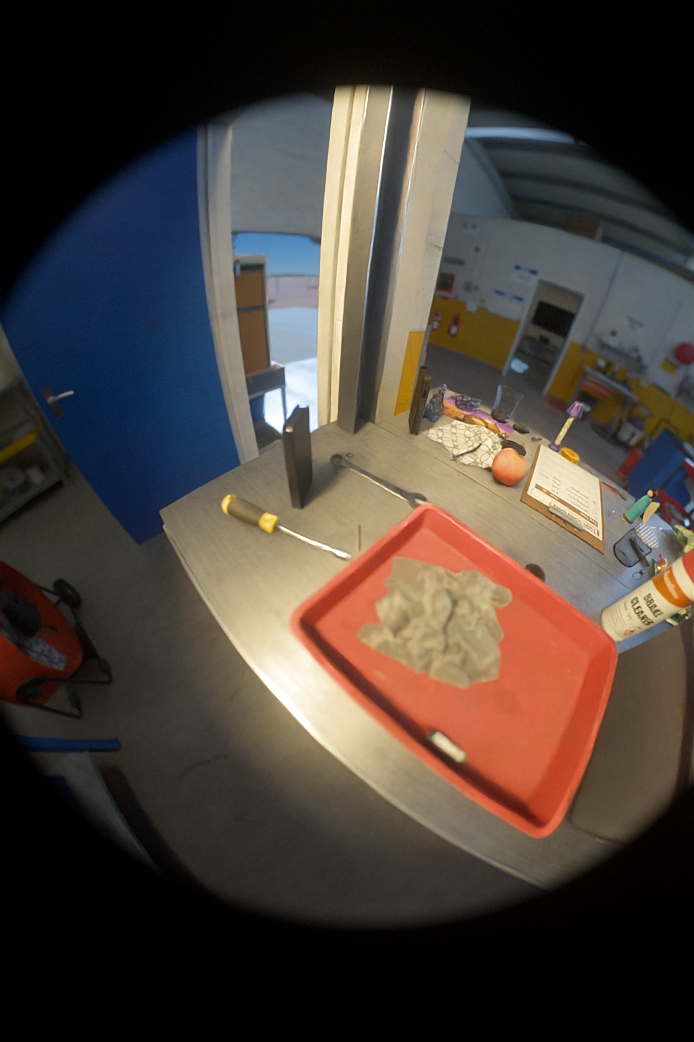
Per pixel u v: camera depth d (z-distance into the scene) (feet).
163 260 2.019
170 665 3.071
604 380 10.033
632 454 7.992
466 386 12.223
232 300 3.177
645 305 7.359
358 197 0.860
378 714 0.681
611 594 1.223
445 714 0.804
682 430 8.906
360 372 1.839
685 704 0.415
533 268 10.161
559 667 0.929
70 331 1.720
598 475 2.151
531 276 10.521
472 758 0.688
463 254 12.023
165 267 2.100
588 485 1.957
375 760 0.686
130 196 1.176
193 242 2.100
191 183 1.496
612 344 9.435
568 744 0.654
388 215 1.033
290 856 1.632
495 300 12.726
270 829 1.852
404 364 1.923
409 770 0.667
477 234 10.686
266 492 1.472
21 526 3.811
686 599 0.657
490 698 0.847
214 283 2.768
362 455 1.805
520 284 11.212
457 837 0.491
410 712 0.805
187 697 2.829
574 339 11.075
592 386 10.711
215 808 1.887
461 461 1.901
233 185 4.080
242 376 4.209
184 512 1.297
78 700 2.148
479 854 0.477
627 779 0.415
